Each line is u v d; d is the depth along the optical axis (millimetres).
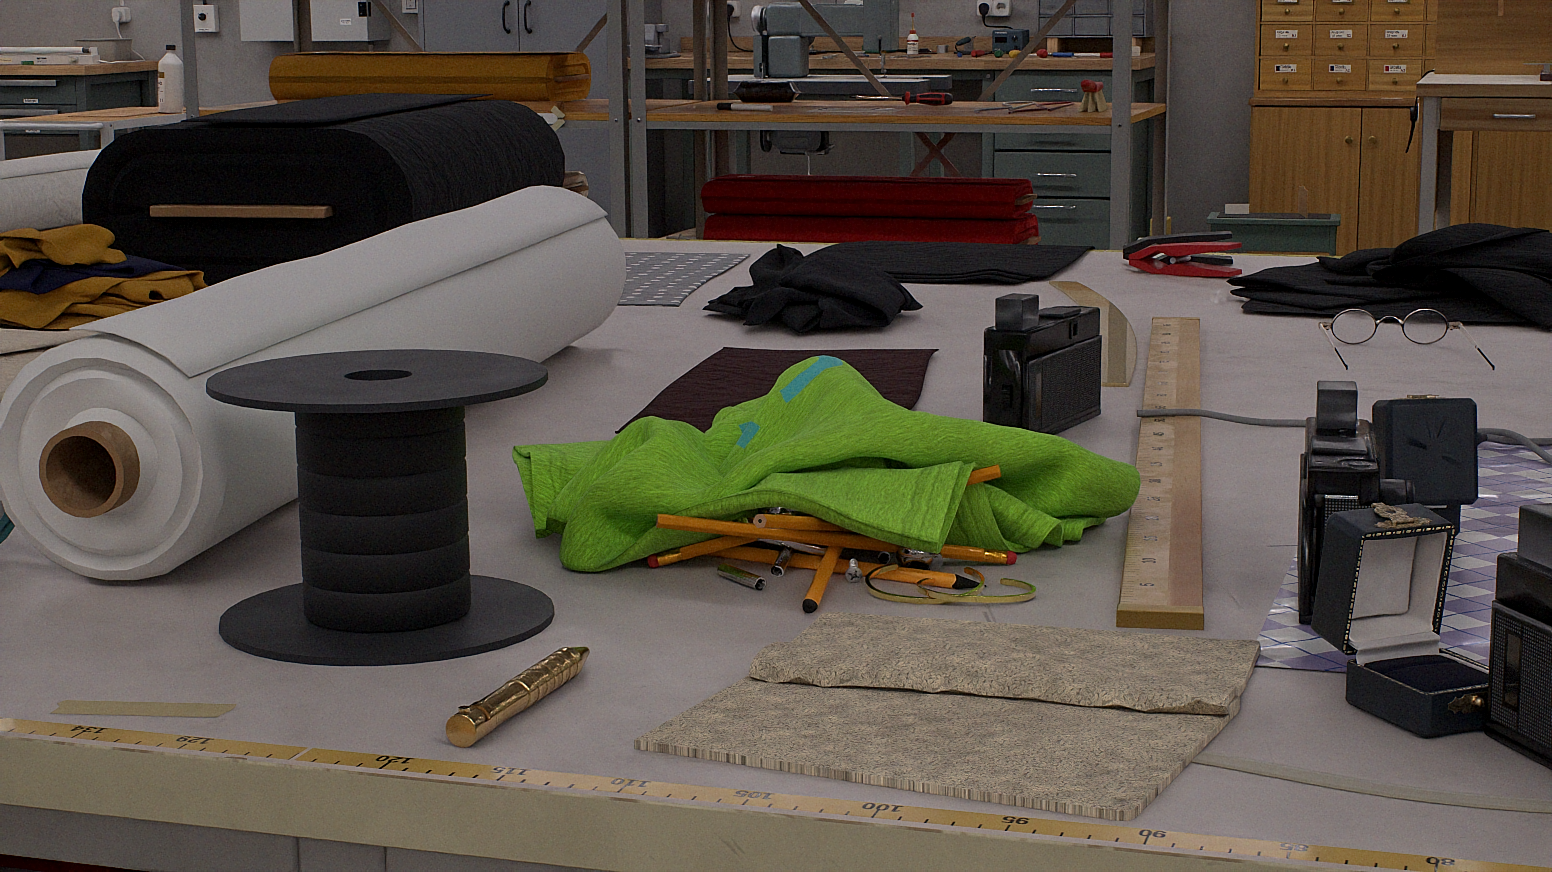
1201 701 985
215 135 2346
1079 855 860
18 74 10198
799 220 5736
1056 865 863
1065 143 8748
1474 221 8705
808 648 1063
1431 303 2179
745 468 1245
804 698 1022
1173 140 9379
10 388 1226
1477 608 1166
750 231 5750
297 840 1009
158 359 1212
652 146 9872
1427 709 967
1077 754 941
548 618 1155
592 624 1157
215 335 1268
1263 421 1639
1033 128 5210
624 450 1313
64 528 1233
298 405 1071
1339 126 8770
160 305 1300
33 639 1139
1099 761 935
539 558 1289
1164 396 1713
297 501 1435
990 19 9511
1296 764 943
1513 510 1375
